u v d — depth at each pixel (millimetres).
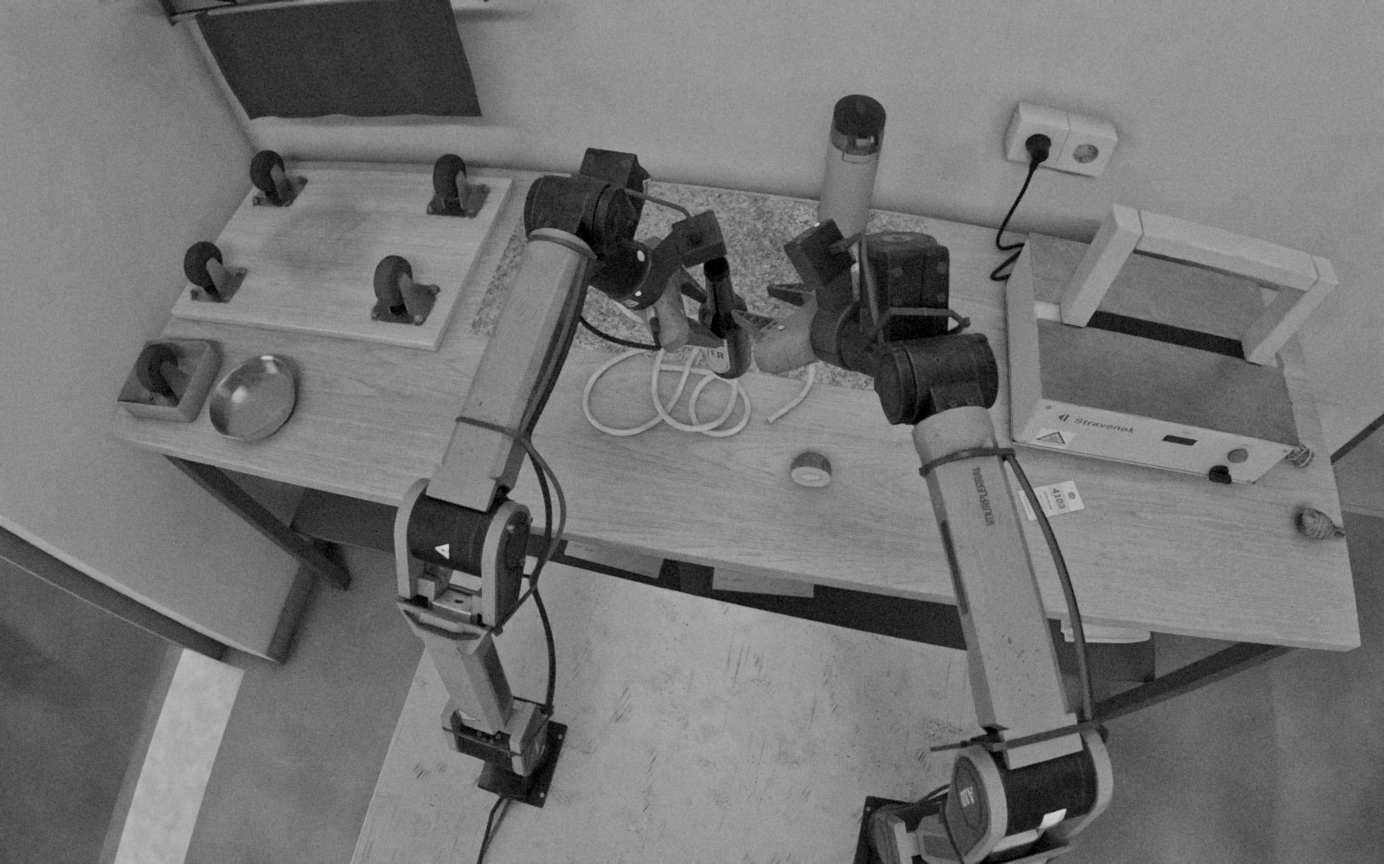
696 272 1183
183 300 1187
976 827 398
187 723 1686
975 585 432
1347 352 1236
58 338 1002
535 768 772
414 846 753
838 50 1008
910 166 1167
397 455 1038
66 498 1062
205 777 1621
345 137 1334
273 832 1562
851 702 824
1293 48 781
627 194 650
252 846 1542
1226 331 935
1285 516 937
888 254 500
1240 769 1539
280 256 1222
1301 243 1059
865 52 1001
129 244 1121
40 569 1176
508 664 858
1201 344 925
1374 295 1091
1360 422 1403
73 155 951
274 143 1372
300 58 979
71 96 913
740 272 1180
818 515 974
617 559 1581
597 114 1202
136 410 1065
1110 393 889
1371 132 833
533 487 1007
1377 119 811
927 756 789
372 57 968
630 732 816
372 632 1817
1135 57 886
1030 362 957
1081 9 851
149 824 1548
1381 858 1357
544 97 1186
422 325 1126
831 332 594
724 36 1026
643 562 1576
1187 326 940
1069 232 1202
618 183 639
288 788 1617
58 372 1013
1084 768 385
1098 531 944
